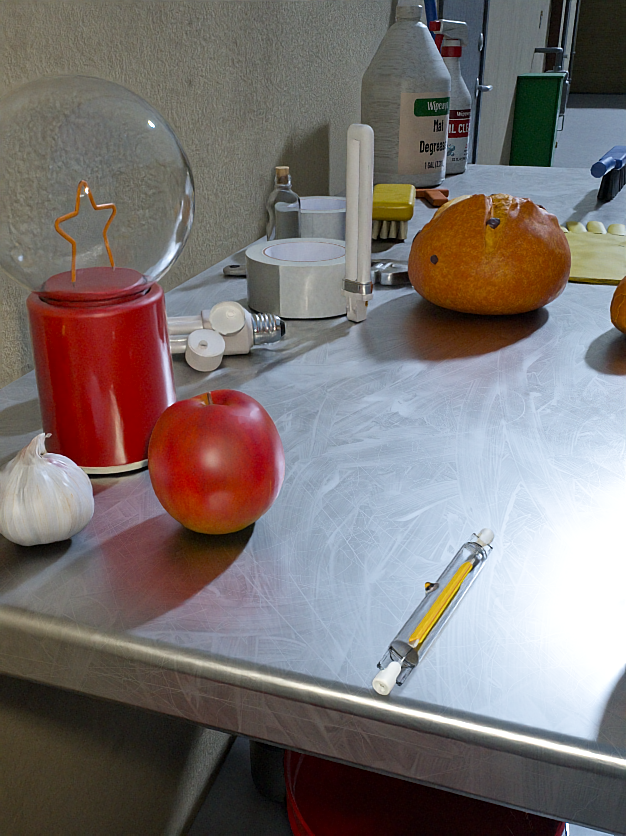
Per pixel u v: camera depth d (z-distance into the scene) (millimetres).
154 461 375
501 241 670
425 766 296
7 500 364
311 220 913
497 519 406
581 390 558
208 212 927
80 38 654
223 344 592
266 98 1052
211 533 386
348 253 680
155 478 377
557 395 550
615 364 603
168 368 459
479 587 355
